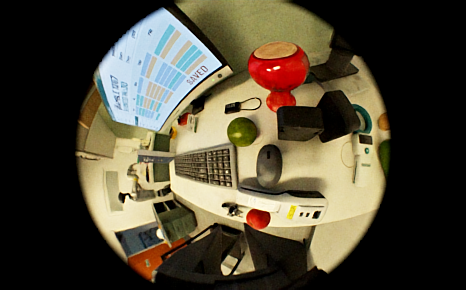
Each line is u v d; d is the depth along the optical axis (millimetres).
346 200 61
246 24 76
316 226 353
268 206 136
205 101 359
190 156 321
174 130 483
